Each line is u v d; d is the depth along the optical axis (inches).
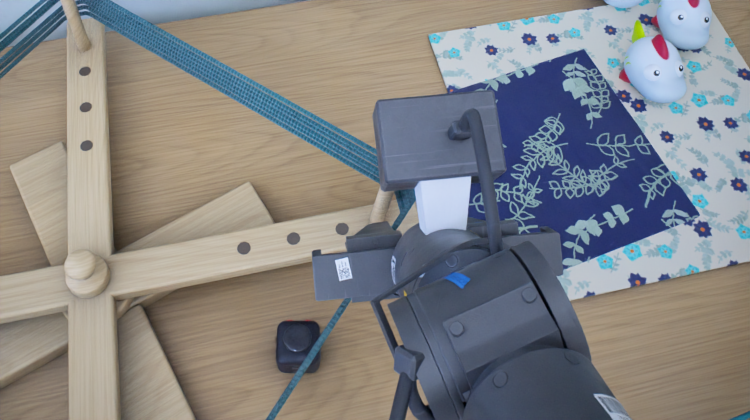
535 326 12.22
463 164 16.62
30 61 31.15
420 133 16.80
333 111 30.00
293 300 25.62
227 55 31.50
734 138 29.43
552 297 12.65
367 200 27.80
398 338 24.95
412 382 12.39
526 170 28.41
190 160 28.63
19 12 31.78
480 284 13.04
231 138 29.21
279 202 27.70
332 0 33.32
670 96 28.91
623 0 31.90
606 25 32.59
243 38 32.03
